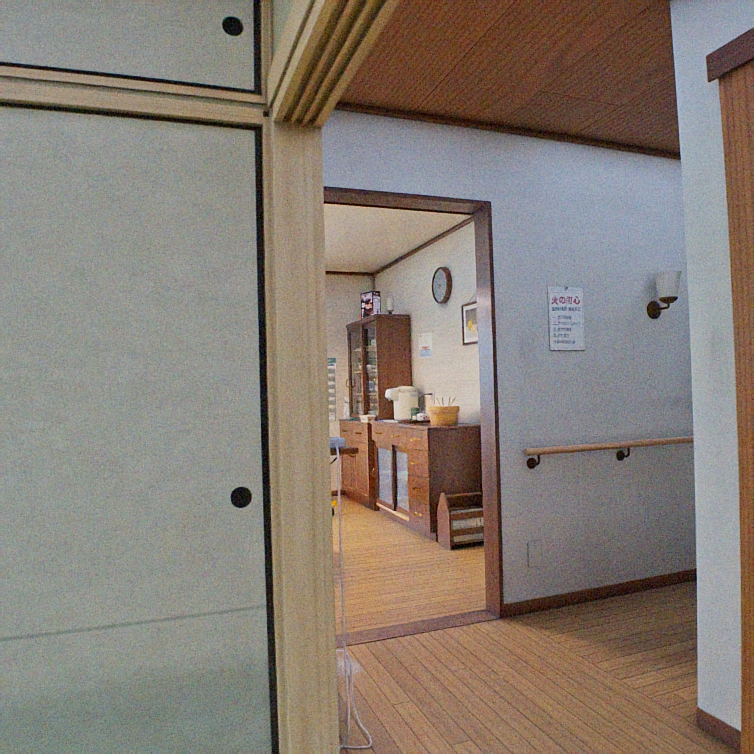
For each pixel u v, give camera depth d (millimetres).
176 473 1552
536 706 2026
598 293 3086
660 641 2498
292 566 1602
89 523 1478
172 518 1546
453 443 4356
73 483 1469
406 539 4412
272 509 1610
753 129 1592
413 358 5602
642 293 3185
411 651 2505
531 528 2912
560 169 3028
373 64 2320
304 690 1603
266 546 1623
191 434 1568
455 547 4146
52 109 1471
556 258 3003
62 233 1475
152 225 1548
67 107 1482
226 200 1614
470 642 2575
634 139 3095
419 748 1807
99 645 1477
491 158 2893
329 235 4911
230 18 1632
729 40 1697
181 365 1564
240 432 1611
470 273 4548
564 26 2087
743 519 1652
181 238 1572
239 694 1589
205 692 1560
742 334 1647
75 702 1453
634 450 3138
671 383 3237
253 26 1650
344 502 5955
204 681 1560
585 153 3085
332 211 4253
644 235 3202
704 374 1826
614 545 3079
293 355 1619
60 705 1441
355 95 2568
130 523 1511
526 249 2945
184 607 1549
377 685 2217
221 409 1596
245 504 1614
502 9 1985
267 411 1642
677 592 3079
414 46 2201
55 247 1469
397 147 2728
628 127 2946
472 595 3169
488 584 2930
